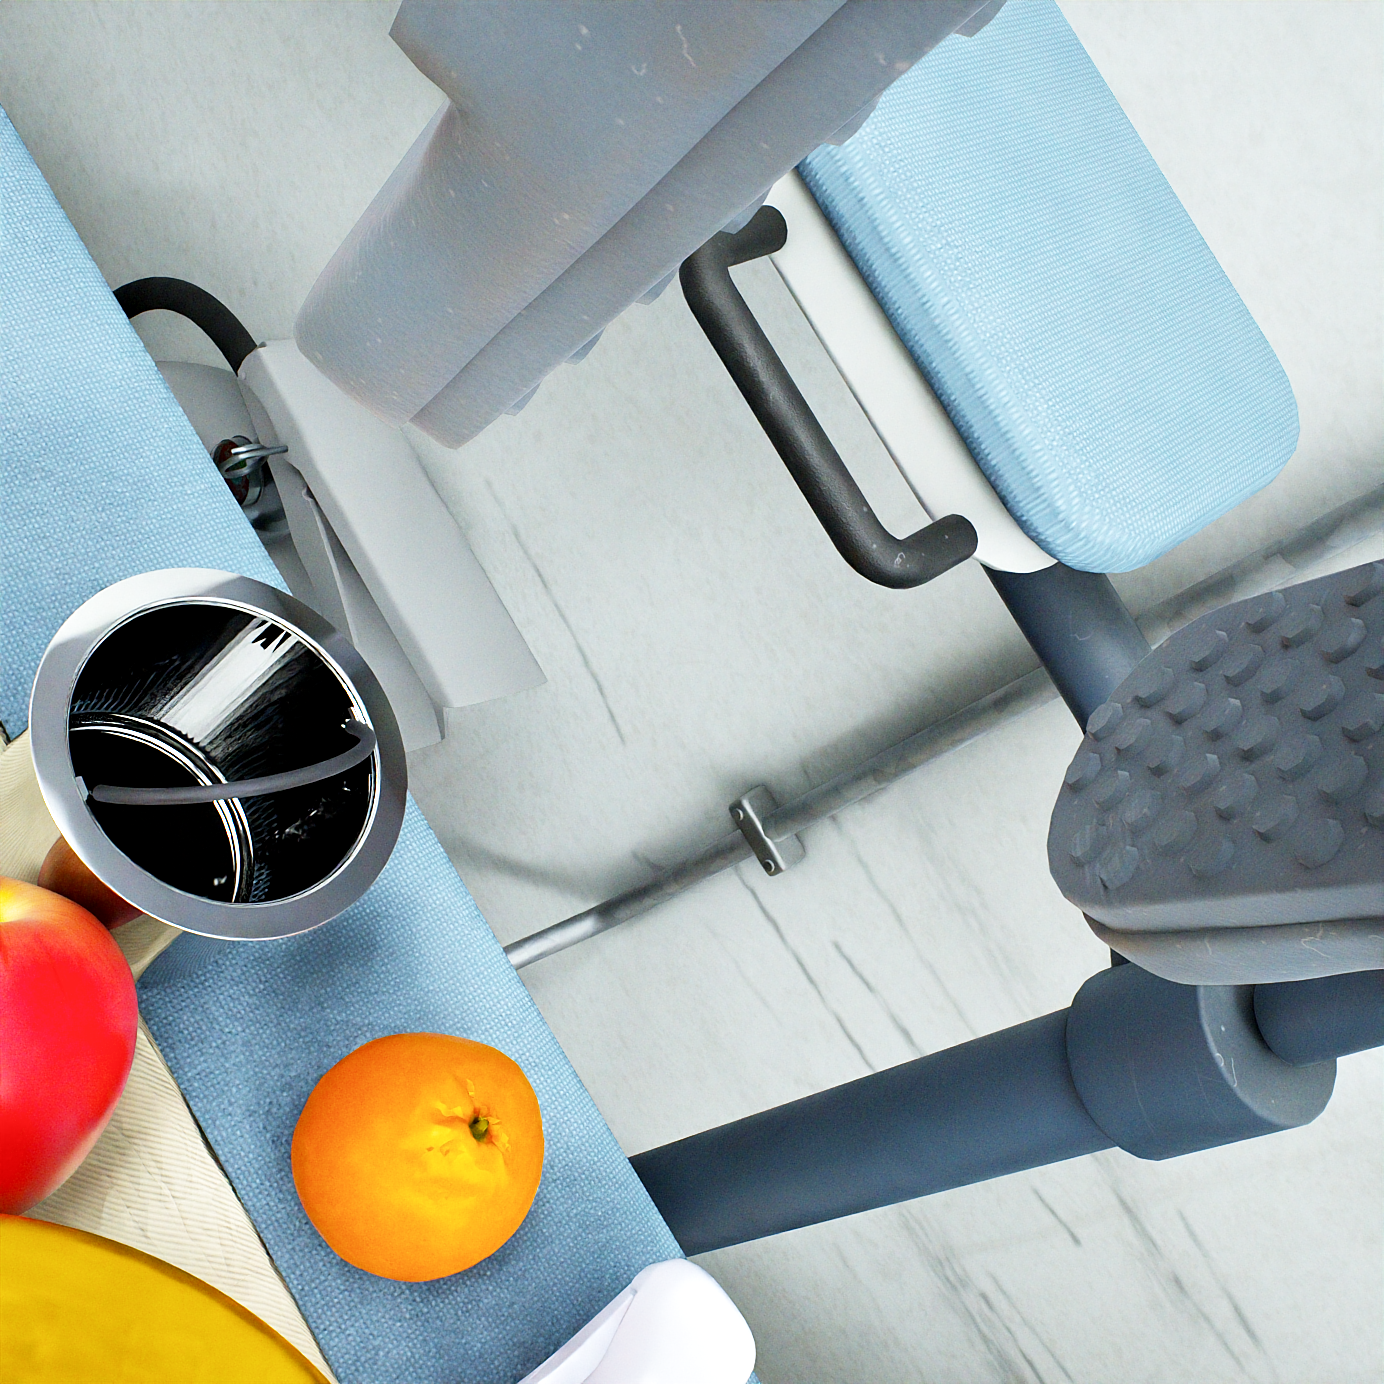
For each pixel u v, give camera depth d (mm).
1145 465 441
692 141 68
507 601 944
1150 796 115
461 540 770
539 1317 461
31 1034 342
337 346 97
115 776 450
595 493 872
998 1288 888
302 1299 428
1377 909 97
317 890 391
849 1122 533
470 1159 409
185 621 411
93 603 387
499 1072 429
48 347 487
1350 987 411
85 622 384
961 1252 896
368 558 743
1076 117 487
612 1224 483
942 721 766
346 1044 459
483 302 86
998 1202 866
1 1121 339
